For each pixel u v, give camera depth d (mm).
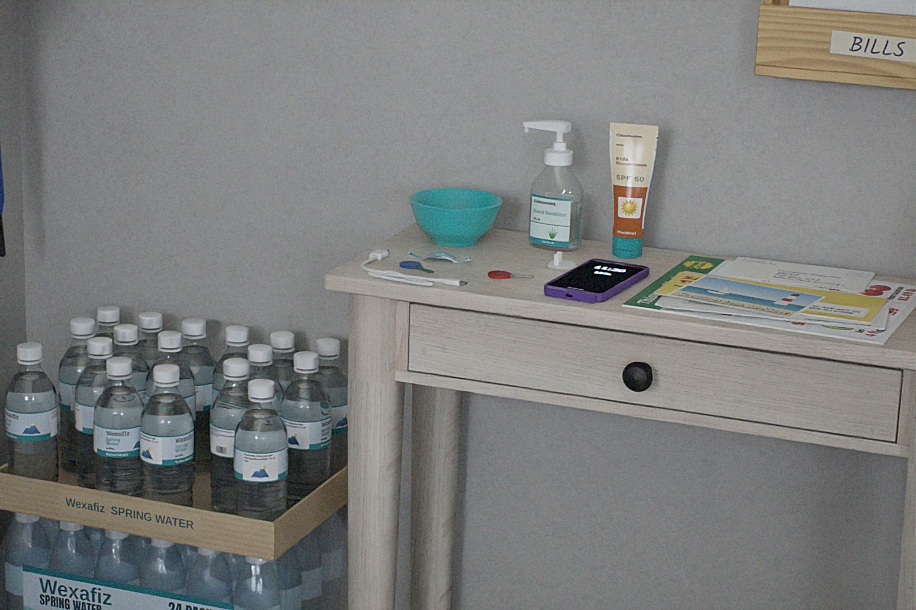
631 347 2278
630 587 2663
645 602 2661
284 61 2655
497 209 2483
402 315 2372
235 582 2627
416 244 2494
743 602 2612
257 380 2499
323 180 2677
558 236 2473
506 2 2527
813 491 2541
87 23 2745
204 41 2689
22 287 2878
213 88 2702
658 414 2289
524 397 2342
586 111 2525
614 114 2513
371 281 2331
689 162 2494
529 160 2568
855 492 2522
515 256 2454
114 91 2756
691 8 2446
